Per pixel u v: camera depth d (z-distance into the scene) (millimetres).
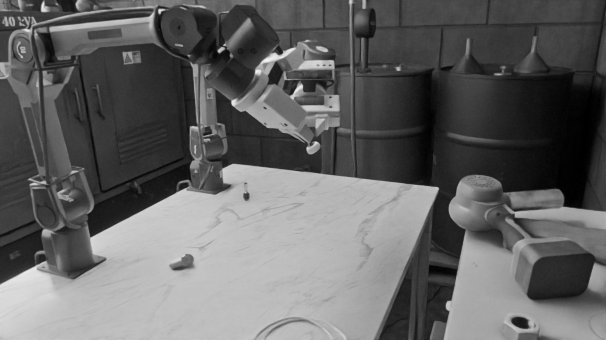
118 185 2673
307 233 975
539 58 2021
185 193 1231
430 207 1099
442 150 2112
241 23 602
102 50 2443
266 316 700
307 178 1324
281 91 639
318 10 2700
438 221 2212
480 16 2358
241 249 913
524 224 755
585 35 2196
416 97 2113
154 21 627
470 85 1902
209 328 676
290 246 920
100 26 665
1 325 697
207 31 639
